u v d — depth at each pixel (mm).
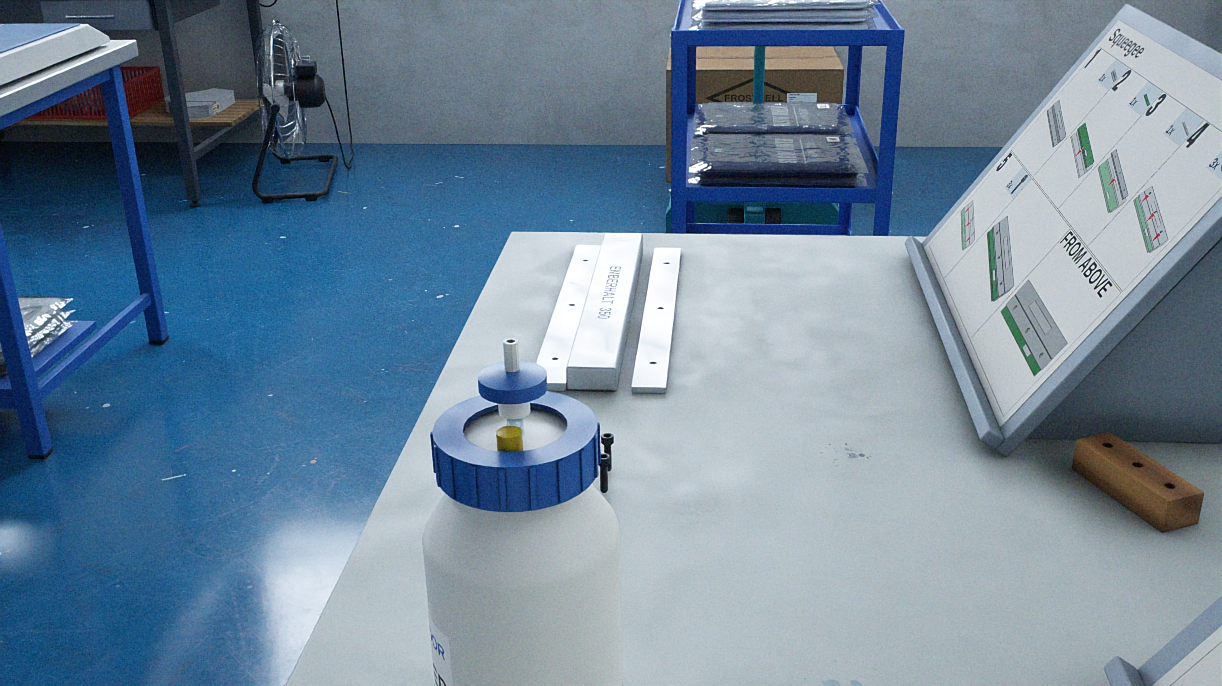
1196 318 931
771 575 819
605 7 4901
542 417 587
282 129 4677
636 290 1295
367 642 762
